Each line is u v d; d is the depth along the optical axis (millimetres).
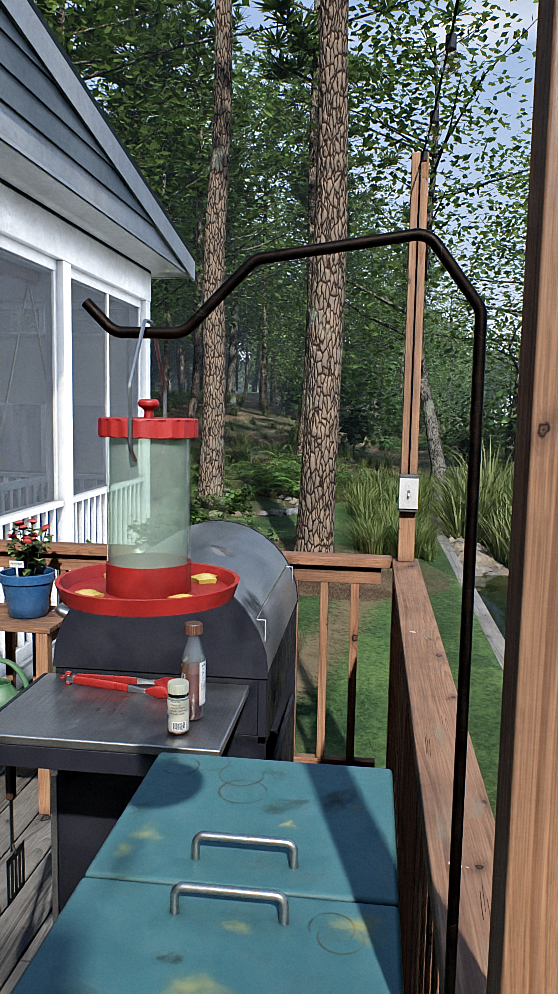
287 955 913
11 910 2372
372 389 25449
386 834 1177
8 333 4440
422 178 2798
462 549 10826
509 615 600
